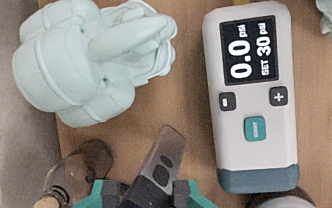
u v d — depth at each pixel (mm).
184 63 275
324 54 257
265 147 238
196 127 287
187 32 268
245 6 222
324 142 274
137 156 303
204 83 277
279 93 224
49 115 406
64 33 169
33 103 176
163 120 290
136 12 157
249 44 221
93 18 186
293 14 253
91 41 159
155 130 294
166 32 176
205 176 298
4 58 322
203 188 301
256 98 230
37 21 184
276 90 224
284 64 223
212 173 296
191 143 292
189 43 270
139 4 200
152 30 153
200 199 165
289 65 224
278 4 216
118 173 310
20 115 346
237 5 227
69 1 182
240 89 230
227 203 301
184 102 283
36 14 187
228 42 223
